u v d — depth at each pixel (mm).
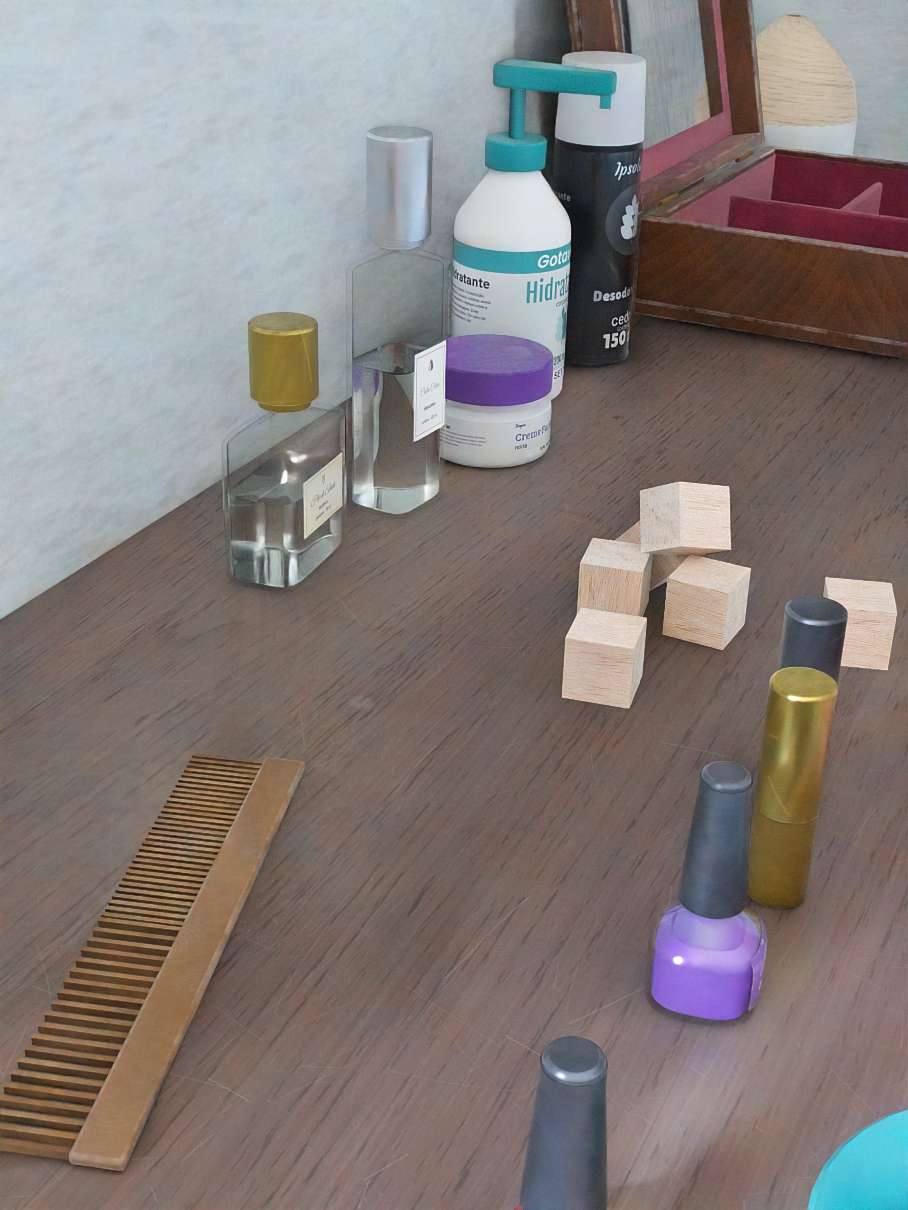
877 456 817
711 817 422
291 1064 427
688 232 972
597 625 595
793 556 710
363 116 826
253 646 626
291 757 558
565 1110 326
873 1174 378
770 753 470
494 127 975
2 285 604
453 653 625
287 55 749
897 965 468
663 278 991
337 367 858
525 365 776
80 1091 416
